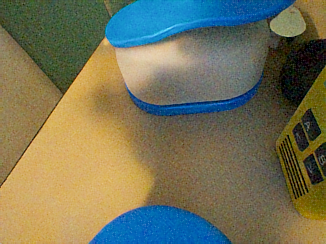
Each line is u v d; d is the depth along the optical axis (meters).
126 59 0.159
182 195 0.160
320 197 0.111
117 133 0.194
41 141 0.202
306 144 0.115
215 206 0.153
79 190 0.174
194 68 0.150
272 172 0.158
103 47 0.251
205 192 0.159
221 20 0.128
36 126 0.772
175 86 0.163
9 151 0.699
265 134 0.173
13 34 0.602
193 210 0.154
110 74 0.229
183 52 0.148
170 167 0.172
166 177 0.168
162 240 0.071
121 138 0.191
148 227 0.073
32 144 0.202
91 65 0.240
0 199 0.180
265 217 0.145
